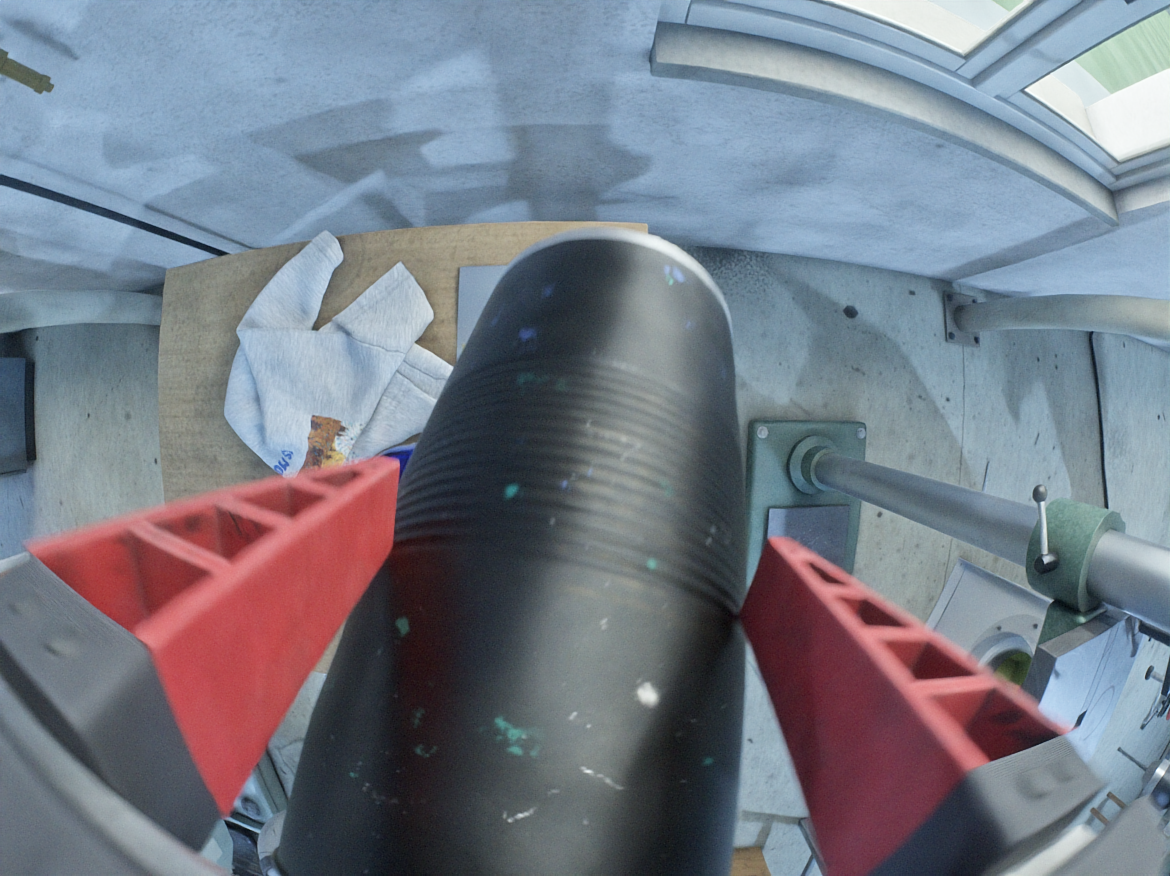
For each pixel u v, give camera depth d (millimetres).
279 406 433
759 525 1243
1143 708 1513
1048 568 368
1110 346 1278
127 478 1263
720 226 1072
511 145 697
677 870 58
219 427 465
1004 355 1274
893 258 1139
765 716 1348
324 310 459
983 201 661
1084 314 710
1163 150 240
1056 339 1273
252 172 647
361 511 78
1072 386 1287
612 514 95
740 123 599
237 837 1390
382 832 54
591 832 58
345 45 386
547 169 795
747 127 608
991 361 1275
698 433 120
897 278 1253
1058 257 789
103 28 166
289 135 560
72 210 505
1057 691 287
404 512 106
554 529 91
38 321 586
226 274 452
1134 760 167
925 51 383
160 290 1218
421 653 76
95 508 1269
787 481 1235
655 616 85
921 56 397
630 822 61
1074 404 1293
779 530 1233
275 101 461
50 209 451
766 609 91
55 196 374
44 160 306
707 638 89
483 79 504
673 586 91
